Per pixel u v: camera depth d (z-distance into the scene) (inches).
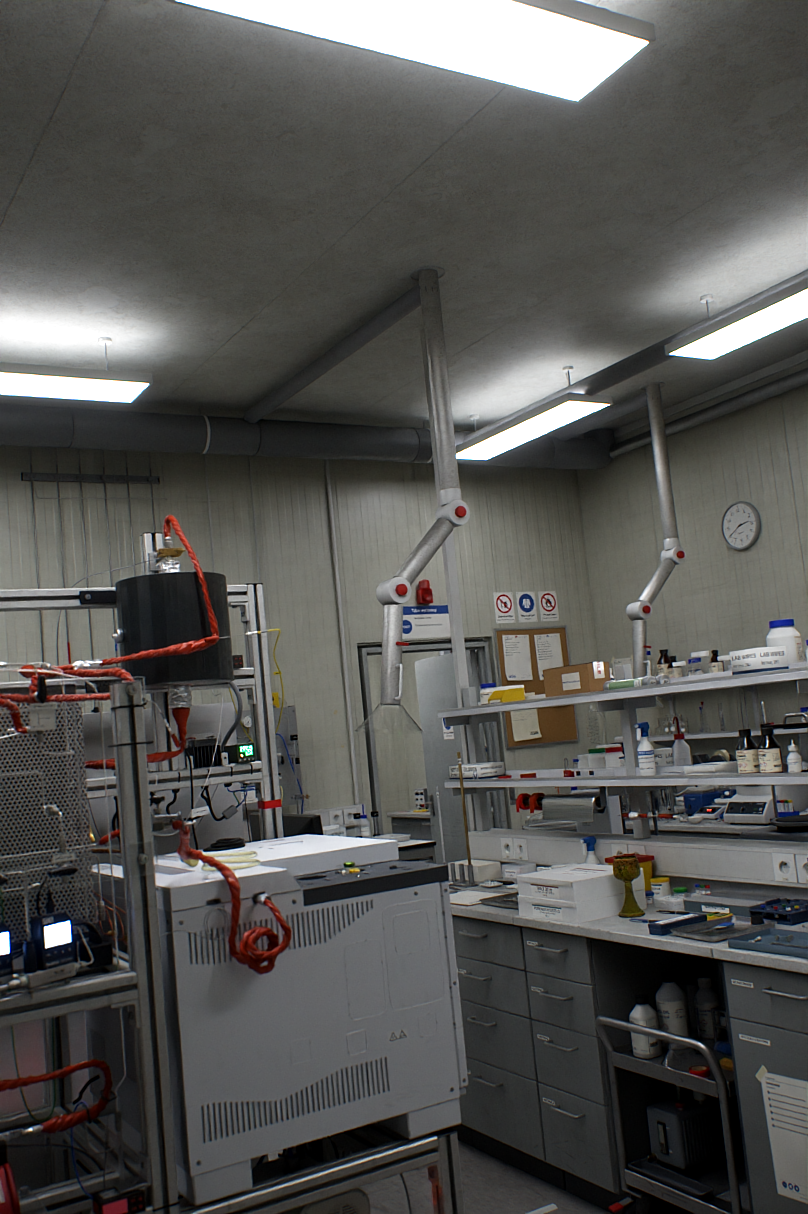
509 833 186.54
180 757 116.96
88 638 236.80
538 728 290.78
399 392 243.68
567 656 298.74
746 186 161.23
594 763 174.09
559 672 167.97
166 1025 80.02
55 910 80.82
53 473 237.07
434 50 106.02
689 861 149.90
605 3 116.33
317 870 92.56
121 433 227.22
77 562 237.86
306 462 268.31
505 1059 153.17
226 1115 78.48
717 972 135.66
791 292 180.47
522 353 225.55
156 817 78.78
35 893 80.31
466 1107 161.77
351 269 176.76
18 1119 96.86
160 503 248.79
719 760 150.38
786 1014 111.81
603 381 225.72
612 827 178.42
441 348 178.38
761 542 255.24
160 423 231.33
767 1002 113.83
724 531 263.45
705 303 207.19
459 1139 168.59
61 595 104.83
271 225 159.05
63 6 108.72
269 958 79.90
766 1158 114.53
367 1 97.97
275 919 82.08
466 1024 161.14
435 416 177.51
